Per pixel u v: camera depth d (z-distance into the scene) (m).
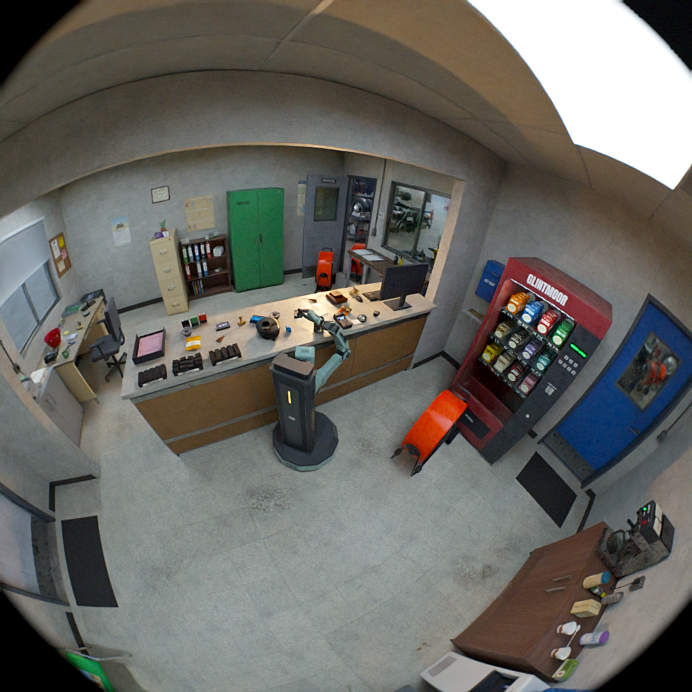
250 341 1.689
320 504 1.713
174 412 1.487
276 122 0.869
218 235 3.703
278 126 0.888
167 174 2.618
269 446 2.079
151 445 1.771
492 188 1.963
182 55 0.336
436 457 2.157
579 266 1.567
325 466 2.003
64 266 1.953
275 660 0.573
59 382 1.341
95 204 2.078
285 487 1.790
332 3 0.217
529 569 0.999
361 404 2.618
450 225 2.037
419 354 3.023
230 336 1.704
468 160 1.601
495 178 1.898
